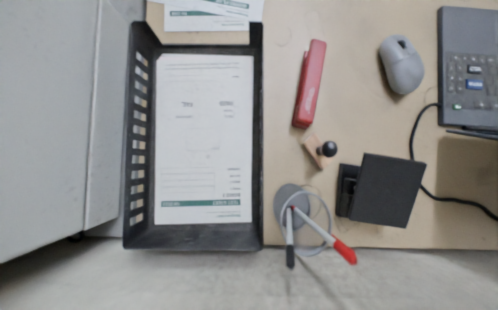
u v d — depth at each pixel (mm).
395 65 318
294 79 348
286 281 251
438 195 338
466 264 307
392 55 321
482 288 247
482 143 344
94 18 280
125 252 315
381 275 271
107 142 311
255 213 331
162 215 328
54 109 226
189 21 351
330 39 352
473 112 334
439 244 334
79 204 262
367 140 343
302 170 339
